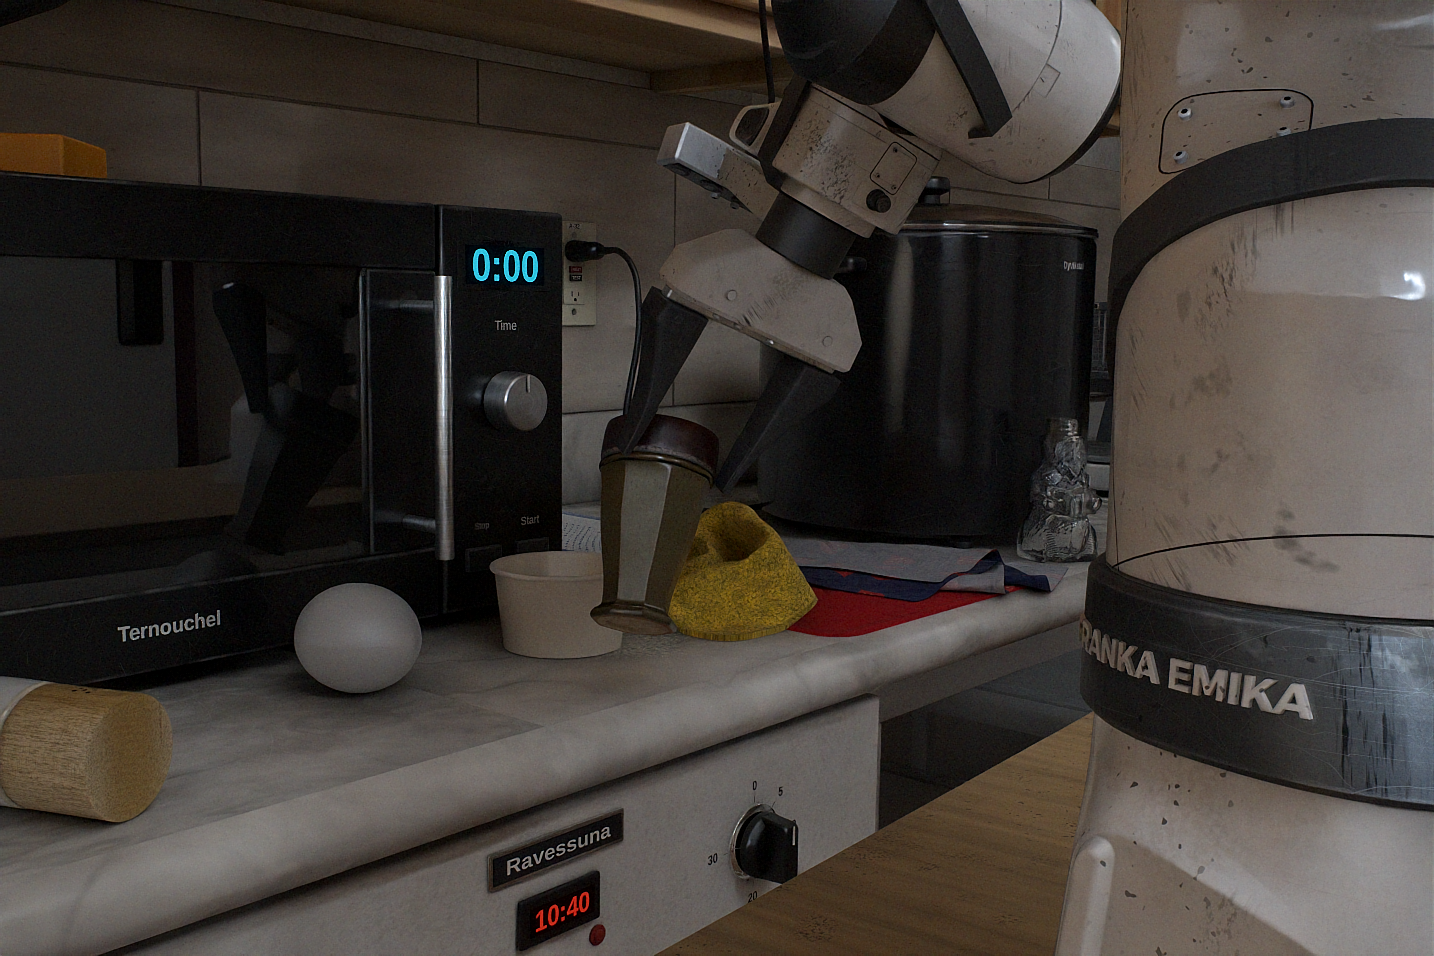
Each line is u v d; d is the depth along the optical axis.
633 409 0.819
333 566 0.904
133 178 1.204
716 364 1.793
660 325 0.782
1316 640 0.296
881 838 0.552
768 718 0.894
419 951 0.721
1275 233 0.301
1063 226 1.354
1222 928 0.302
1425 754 0.286
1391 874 0.284
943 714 1.641
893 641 1.004
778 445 1.431
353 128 1.362
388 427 0.926
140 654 0.811
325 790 0.669
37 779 0.607
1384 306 0.288
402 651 0.808
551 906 0.783
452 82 1.445
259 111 1.286
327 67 1.335
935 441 1.334
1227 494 0.309
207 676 0.864
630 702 0.822
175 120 1.227
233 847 0.618
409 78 1.405
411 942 0.717
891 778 1.696
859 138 0.752
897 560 1.229
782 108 0.775
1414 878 0.282
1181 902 0.310
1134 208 0.341
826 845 0.987
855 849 0.541
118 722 0.616
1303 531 0.299
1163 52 0.357
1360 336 0.290
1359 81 0.337
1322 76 0.340
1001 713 1.592
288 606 0.881
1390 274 0.288
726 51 1.511
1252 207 0.307
